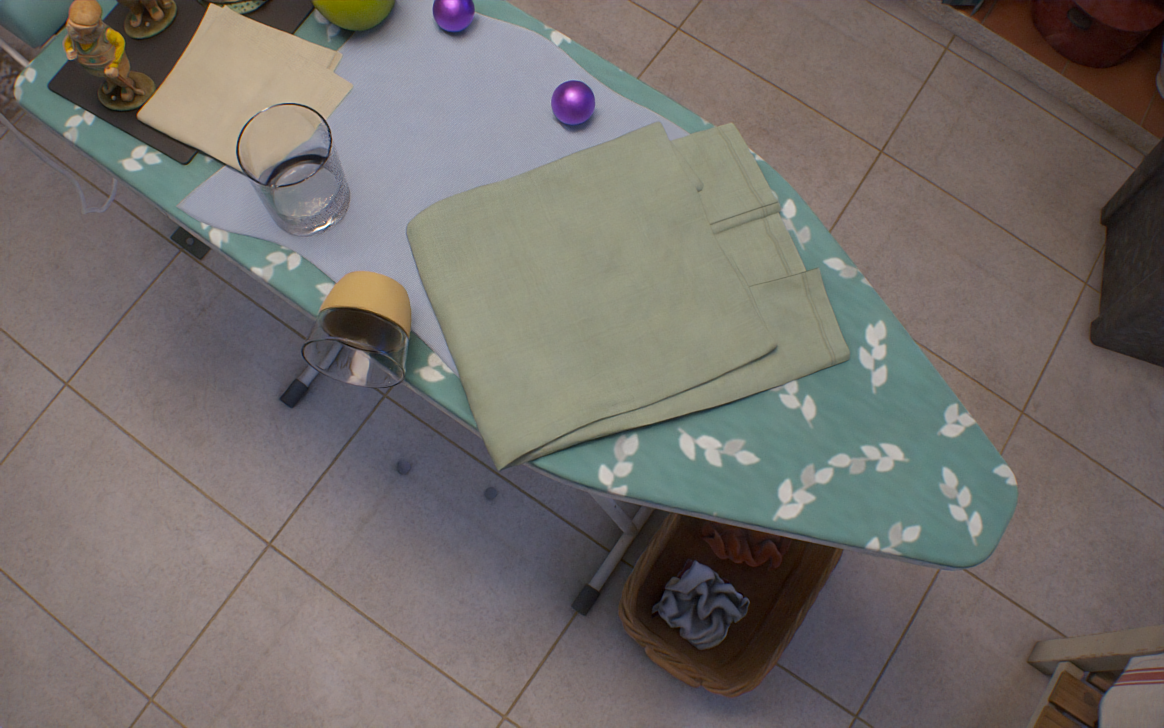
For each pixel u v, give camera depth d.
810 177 2.002
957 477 0.885
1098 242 1.993
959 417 0.904
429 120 0.975
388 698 1.637
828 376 0.910
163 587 1.675
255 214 0.933
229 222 0.929
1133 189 1.868
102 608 1.656
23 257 1.859
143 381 1.793
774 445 0.886
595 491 0.881
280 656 1.649
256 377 1.807
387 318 0.831
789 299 0.928
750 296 0.924
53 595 1.657
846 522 0.867
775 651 1.510
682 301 0.917
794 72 2.084
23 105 0.965
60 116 0.959
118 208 1.903
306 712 1.622
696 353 0.901
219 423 1.775
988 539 0.868
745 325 0.913
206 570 1.689
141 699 1.611
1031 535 1.783
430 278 0.902
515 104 0.986
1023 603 1.741
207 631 1.655
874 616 1.723
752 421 0.893
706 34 2.103
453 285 0.899
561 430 0.862
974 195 2.011
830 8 2.147
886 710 1.670
